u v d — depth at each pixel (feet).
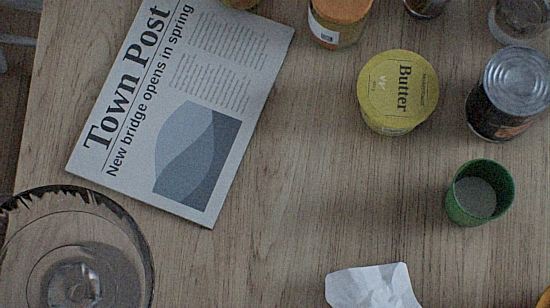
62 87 3.931
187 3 3.984
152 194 3.790
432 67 3.932
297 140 3.864
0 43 6.082
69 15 4.007
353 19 3.620
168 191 3.793
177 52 3.933
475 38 3.960
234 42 3.940
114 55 3.962
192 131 3.851
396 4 4.000
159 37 3.949
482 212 3.681
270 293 3.718
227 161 3.819
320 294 3.714
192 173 3.809
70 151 3.865
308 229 3.776
